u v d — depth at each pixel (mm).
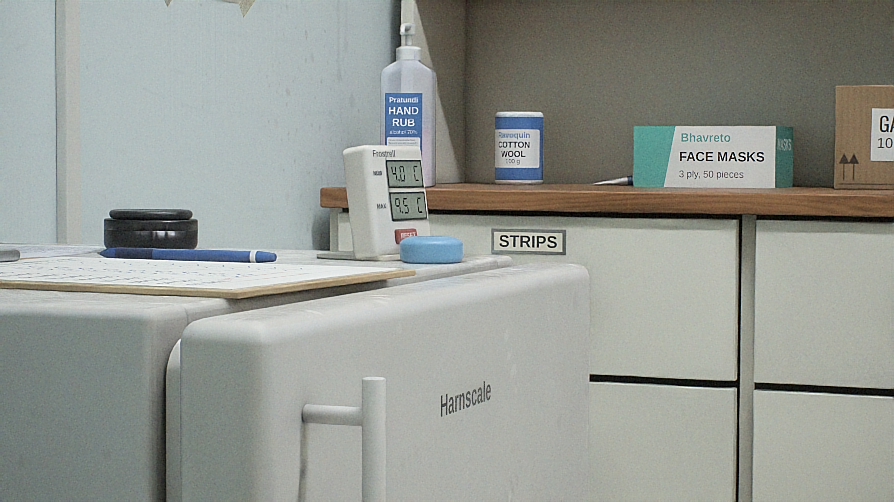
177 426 936
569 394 1361
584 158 2636
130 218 1449
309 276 1110
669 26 2583
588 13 2624
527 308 1268
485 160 2691
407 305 1074
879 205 2058
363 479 931
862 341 2082
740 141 2400
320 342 961
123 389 932
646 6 2593
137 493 932
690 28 2572
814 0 2508
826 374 2098
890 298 2069
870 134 2314
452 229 2255
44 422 950
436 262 1322
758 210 2107
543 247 2213
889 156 2307
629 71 2606
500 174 2536
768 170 2388
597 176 2630
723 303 2138
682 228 2151
